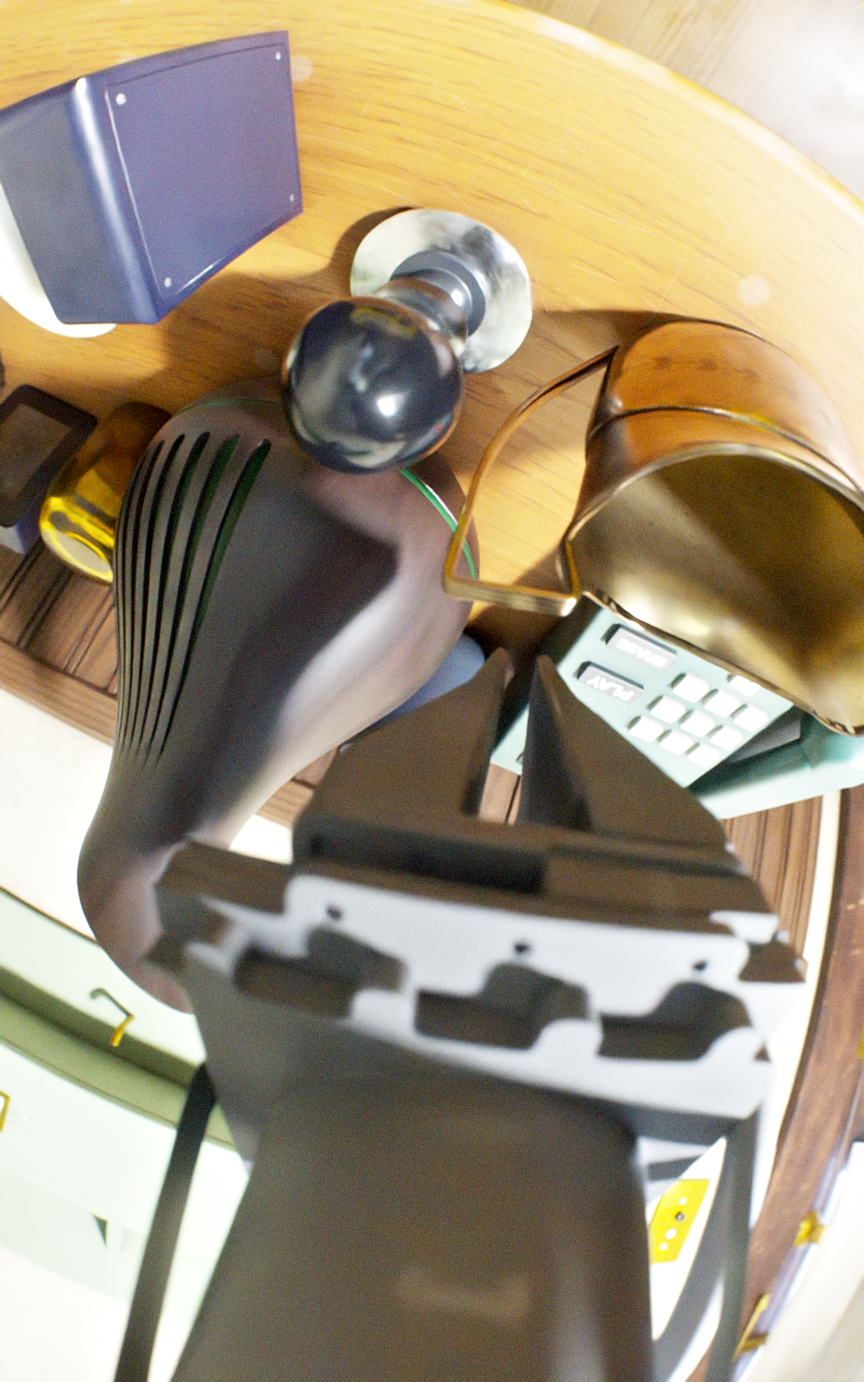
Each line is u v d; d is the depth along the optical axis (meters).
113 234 0.082
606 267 0.135
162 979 0.159
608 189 0.112
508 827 0.066
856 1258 0.369
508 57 0.082
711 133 0.084
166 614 0.171
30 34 0.063
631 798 0.075
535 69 0.083
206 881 0.060
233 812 0.191
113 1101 0.261
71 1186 0.227
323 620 0.177
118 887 0.161
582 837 0.065
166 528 0.167
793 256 0.106
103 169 0.068
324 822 0.065
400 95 0.099
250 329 0.196
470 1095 0.053
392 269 0.149
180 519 0.165
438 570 0.196
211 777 0.181
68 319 0.106
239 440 0.164
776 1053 0.486
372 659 0.194
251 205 0.115
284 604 0.171
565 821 0.080
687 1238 0.387
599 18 0.324
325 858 0.069
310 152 0.121
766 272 0.115
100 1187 0.233
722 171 0.093
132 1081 0.302
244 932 0.058
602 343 0.161
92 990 0.344
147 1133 0.257
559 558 0.122
